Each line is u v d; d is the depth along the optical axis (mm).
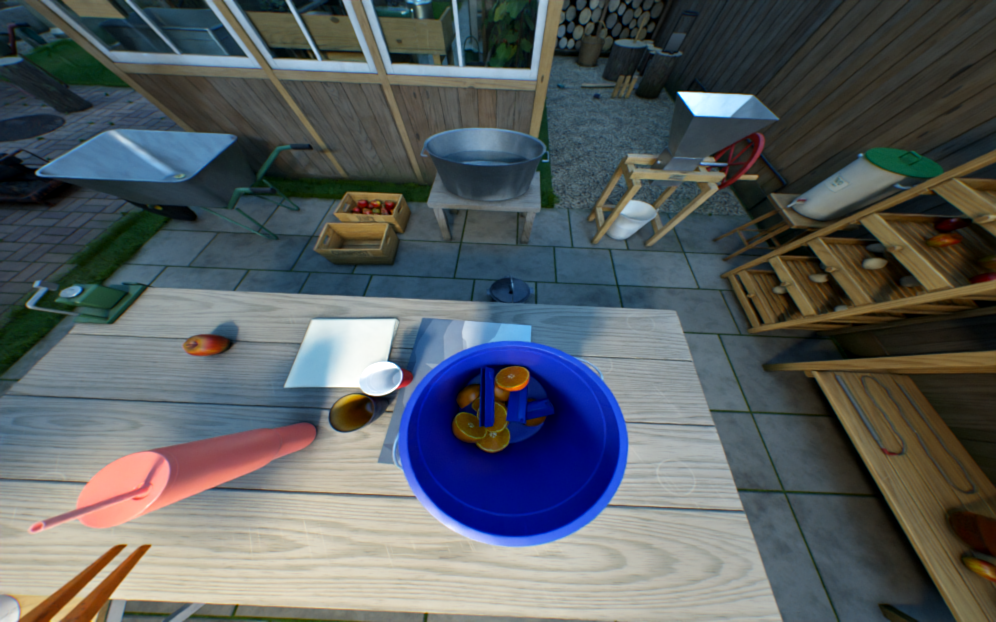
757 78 1969
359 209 1708
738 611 352
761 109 972
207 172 1208
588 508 220
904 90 1221
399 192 1977
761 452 1102
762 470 1067
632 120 2688
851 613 858
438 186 1411
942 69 1113
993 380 947
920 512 844
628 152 2355
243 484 413
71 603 452
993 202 789
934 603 875
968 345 1002
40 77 2279
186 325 556
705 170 1285
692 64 2705
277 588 353
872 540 958
